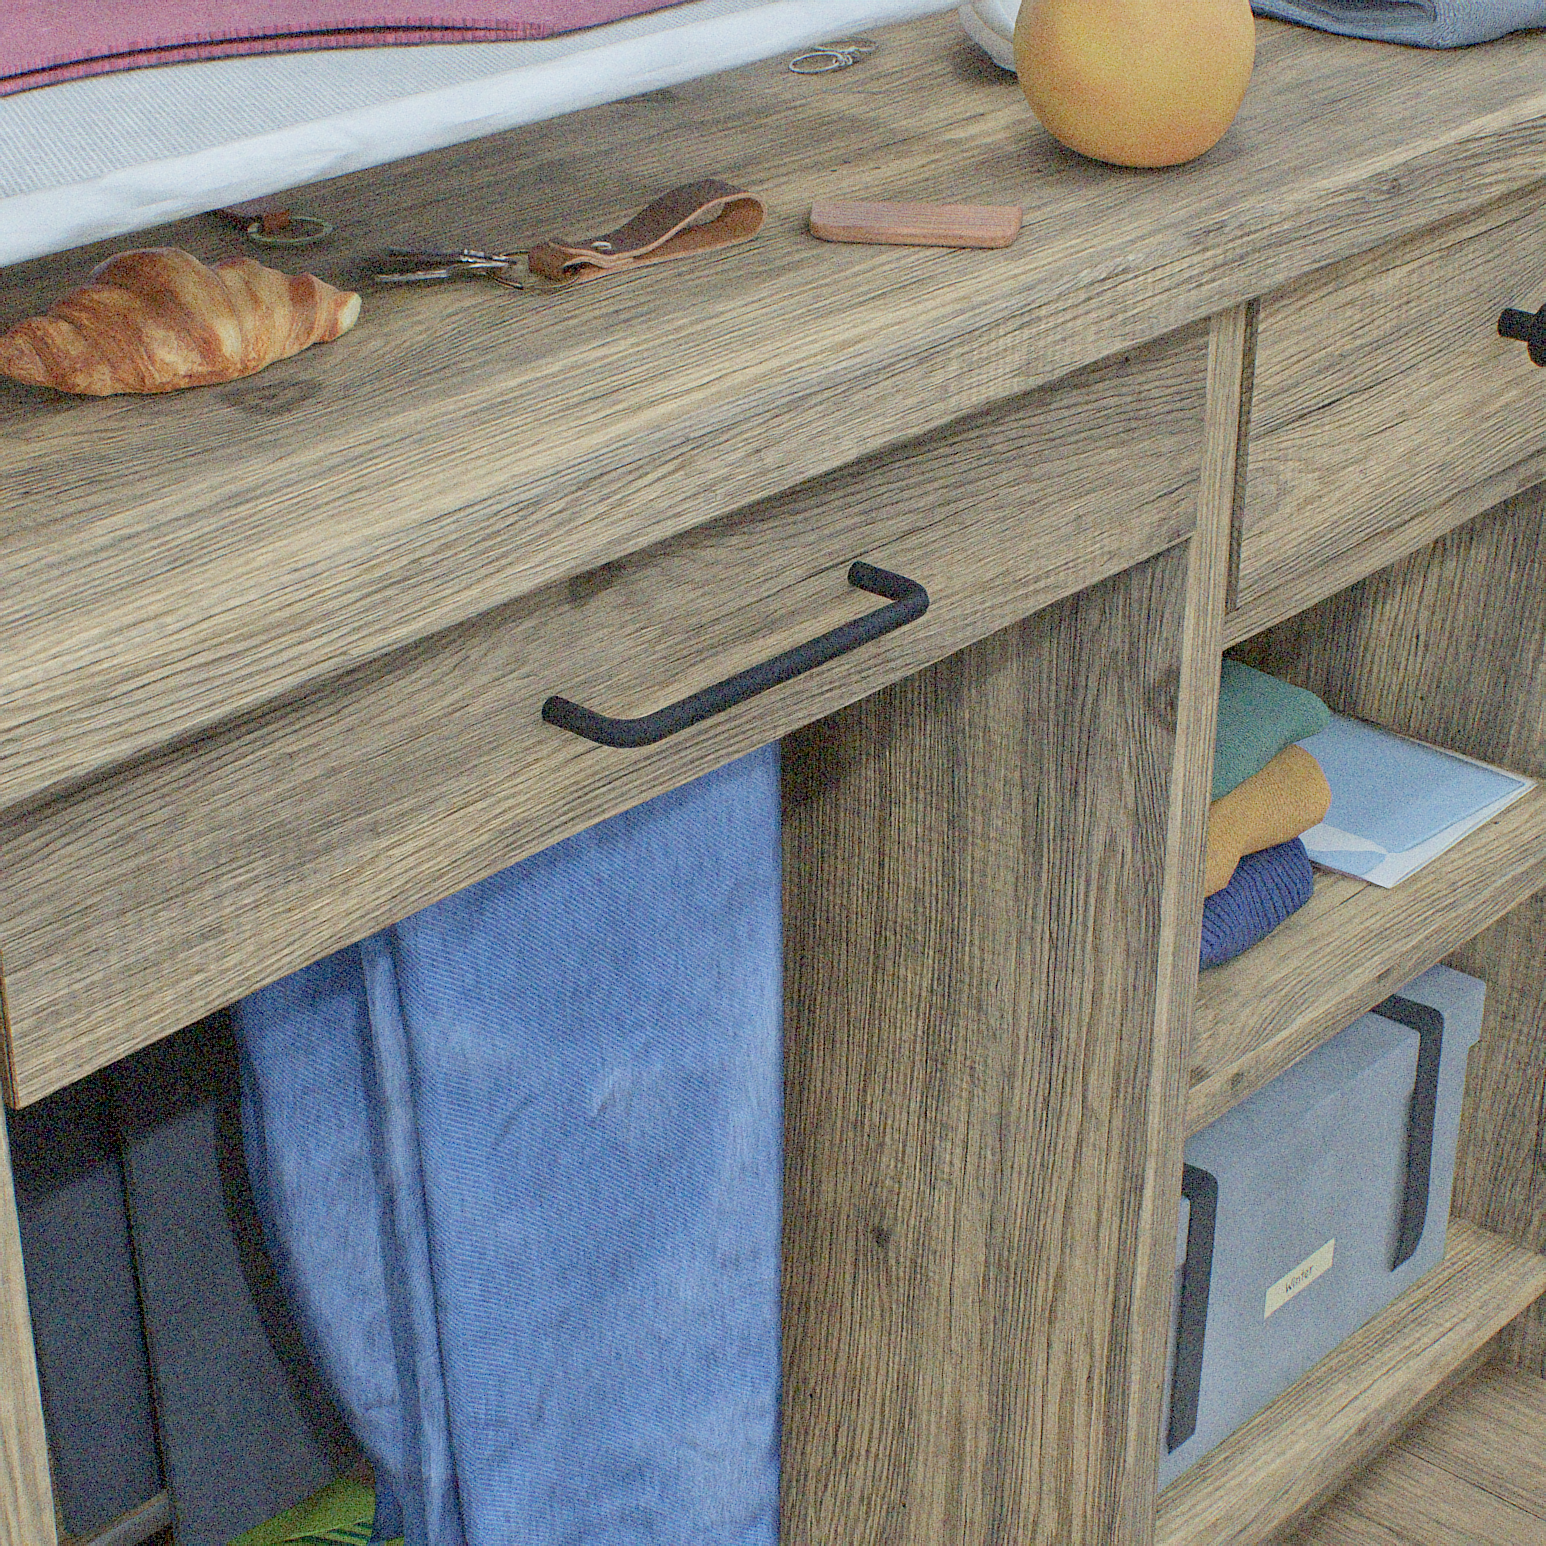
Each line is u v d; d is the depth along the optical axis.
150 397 1.067
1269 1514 1.767
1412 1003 1.855
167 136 0.935
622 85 1.025
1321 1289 1.846
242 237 1.229
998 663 1.472
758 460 1.080
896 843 1.559
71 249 1.214
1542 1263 1.967
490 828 1.077
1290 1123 1.743
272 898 1.008
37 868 0.931
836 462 1.113
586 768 1.105
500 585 1.002
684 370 1.094
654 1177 1.296
